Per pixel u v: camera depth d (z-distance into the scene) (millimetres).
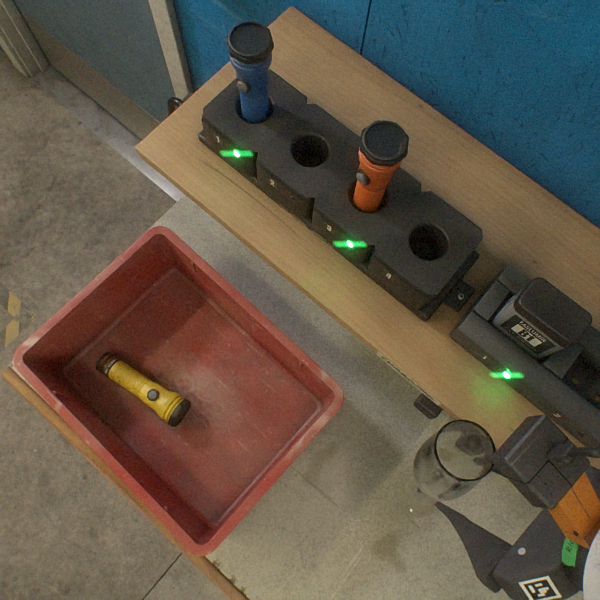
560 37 501
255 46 508
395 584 753
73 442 791
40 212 1885
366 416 817
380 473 795
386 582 753
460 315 606
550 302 501
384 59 682
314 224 603
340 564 758
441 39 597
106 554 1586
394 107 681
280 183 582
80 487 1635
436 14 577
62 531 1599
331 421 813
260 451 793
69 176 1929
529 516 785
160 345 832
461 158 663
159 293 856
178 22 970
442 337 598
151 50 1331
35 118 1991
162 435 794
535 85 559
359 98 682
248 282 871
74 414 695
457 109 660
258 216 631
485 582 419
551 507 341
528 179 658
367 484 789
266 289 869
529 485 343
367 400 824
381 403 824
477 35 561
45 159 1945
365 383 832
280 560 756
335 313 601
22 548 1582
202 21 911
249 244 625
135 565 1580
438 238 584
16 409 1693
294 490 783
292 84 685
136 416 801
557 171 626
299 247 622
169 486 771
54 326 723
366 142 483
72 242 1858
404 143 484
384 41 658
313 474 791
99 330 824
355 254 587
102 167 1944
